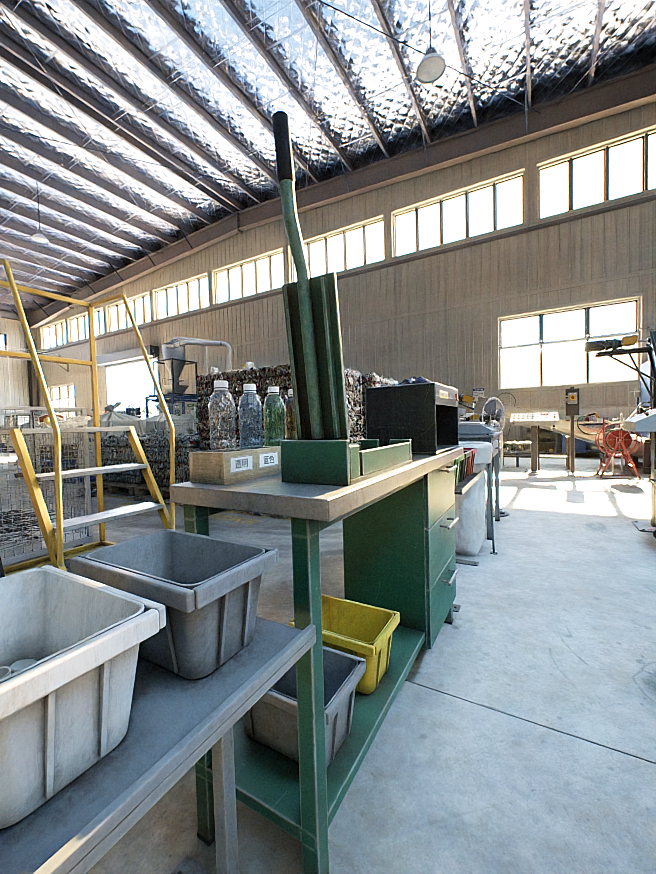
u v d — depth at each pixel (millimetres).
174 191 12498
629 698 1271
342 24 7364
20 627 538
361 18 7248
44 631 546
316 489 728
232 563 660
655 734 1125
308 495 669
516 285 9629
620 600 1946
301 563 688
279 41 7723
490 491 2668
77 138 10240
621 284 8558
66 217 13825
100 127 10048
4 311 21509
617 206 8406
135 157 11186
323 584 2244
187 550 720
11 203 12851
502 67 8229
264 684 513
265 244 13639
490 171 9804
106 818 327
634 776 997
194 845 862
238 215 13800
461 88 8778
